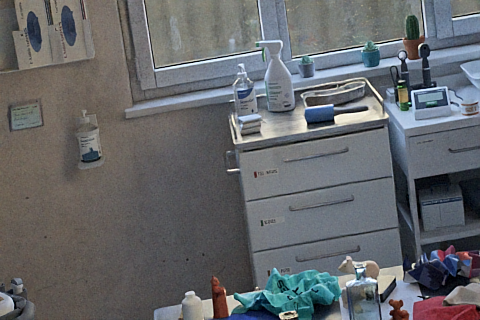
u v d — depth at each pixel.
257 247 4.424
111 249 4.945
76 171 4.868
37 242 4.920
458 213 4.568
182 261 4.974
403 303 2.973
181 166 4.889
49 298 4.974
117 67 4.789
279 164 4.363
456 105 4.582
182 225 4.941
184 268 4.981
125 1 4.830
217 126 4.863
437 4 4.885
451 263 3.307
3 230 4.901
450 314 3.032
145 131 4.850
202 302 3.452
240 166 4.377
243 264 4.992
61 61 4.695
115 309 5.001
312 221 4.416
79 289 4.973
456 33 4.915
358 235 4.438
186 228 4.945
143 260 4.963
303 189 4.388
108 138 4.847
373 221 4.429
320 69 4.937
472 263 3.370
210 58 4.913
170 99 4.856
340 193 4.399
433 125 4.416
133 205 4.911
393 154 4.754
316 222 4.417
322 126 4.378
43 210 4.894
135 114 4.792
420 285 3.321
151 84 4.885
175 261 4.972
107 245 4.941
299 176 4.377
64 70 4.779
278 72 4.640
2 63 4.756
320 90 4.704
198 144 4.874
